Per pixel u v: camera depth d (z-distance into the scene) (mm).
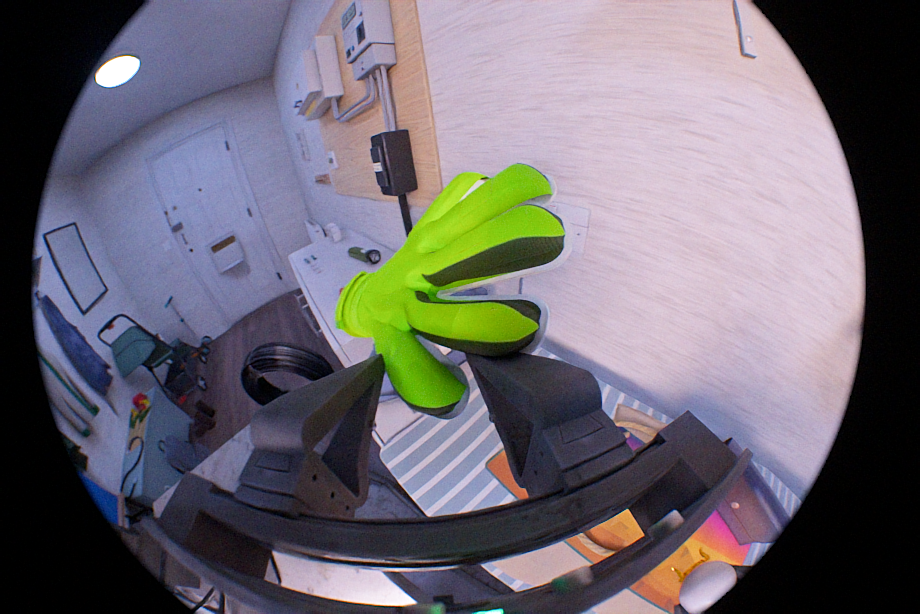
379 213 834
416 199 595
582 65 186
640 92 158
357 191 866
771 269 108
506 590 330
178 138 928
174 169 1028
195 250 1452
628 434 234
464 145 407
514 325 82
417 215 651
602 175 258
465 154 417
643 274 273
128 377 619
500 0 179
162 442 503
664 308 262
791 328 86
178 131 902
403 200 572
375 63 348
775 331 111
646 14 83
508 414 83
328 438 1033
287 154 1811
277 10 504
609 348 375
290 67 863
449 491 233
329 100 601
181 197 1183
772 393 109
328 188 1205
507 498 215
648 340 302
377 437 312
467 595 299
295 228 2189
